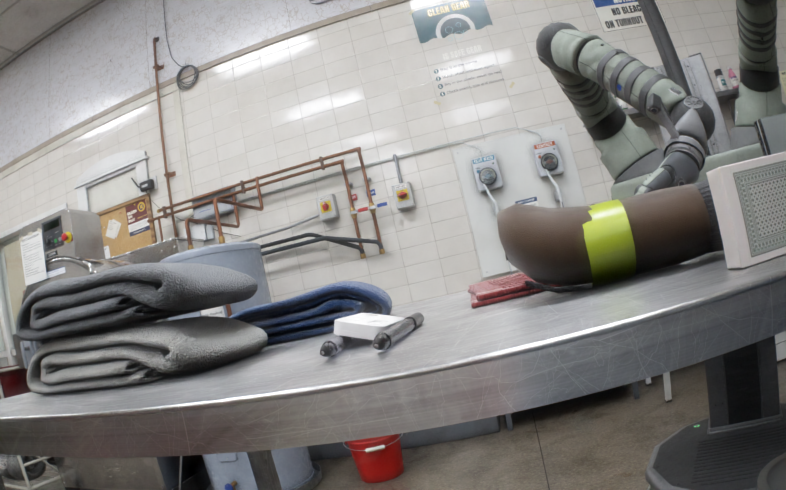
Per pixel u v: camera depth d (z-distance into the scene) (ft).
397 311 2.555
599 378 0.727
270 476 3.096
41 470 8.304
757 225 0.821
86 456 0.915
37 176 13.001
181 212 11.845
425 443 9.468
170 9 12.178
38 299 1.464
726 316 0.686
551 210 1.292
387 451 8.016
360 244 10.692
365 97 11.014
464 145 10.567
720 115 4.125
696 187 1.156
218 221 8.900
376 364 0.908
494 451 8.228
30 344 8.162
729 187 0.834
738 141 3.462
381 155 10.909
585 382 0.731
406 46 10.861
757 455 3.433
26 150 13.167
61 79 12.954
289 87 11.373
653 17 4.078
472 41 10.575
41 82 13.160
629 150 3.995
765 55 2.949
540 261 1.255
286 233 11.282
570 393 0.735
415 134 10.774
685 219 1.116
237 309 8.139
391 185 10.849
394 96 10.884
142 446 0.883
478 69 10.535
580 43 2.821
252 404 0.836
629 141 4.020
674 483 3.647
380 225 10.874
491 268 10.342
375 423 0.793
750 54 3.046
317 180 11.176
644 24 9.792
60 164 12.792
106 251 12.245
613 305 0.896
